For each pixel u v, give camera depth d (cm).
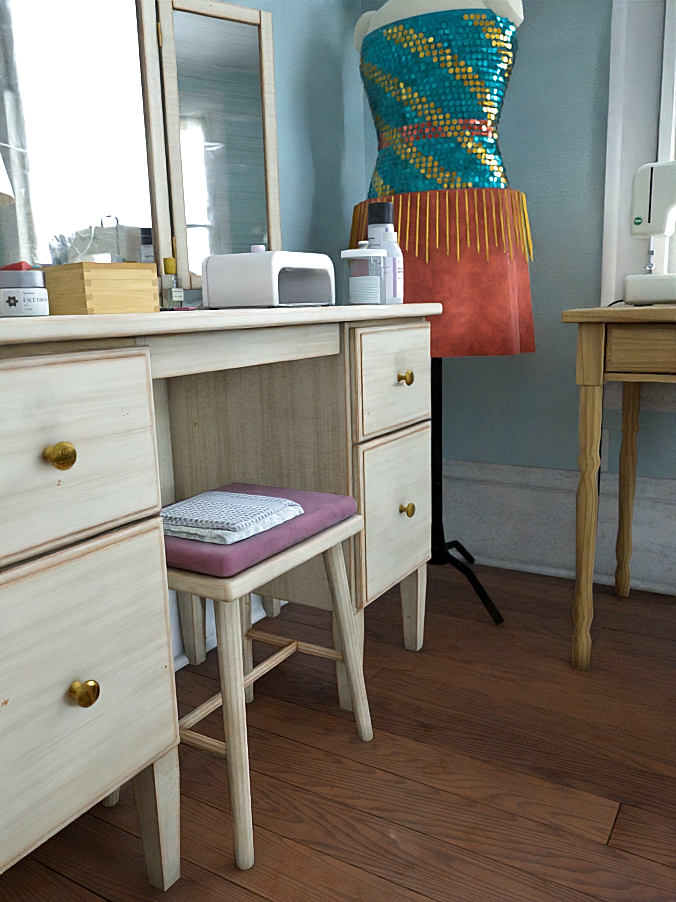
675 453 189.2
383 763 125.6
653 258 178.9
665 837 106.6
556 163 191.2
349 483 131.9
